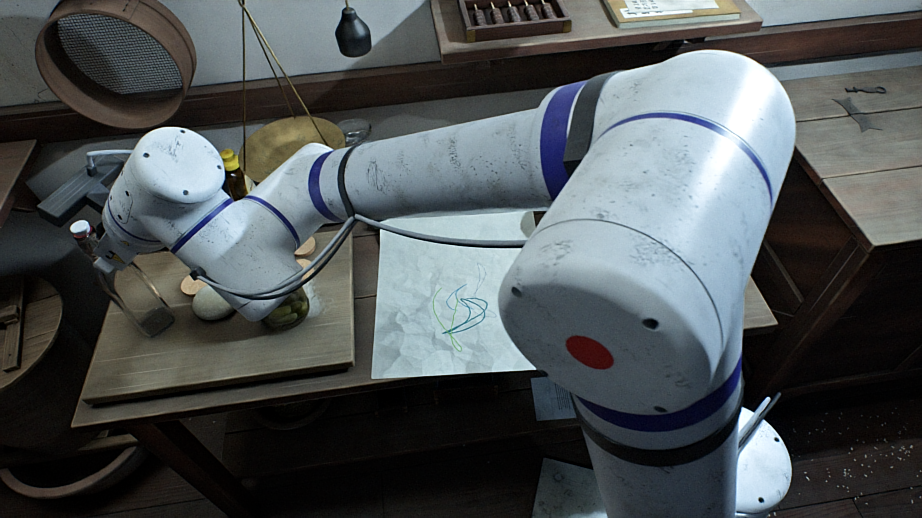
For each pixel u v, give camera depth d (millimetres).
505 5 1067
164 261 1167
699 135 359
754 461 790
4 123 1165
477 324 1091
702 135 359
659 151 351
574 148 452
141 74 1056
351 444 1508
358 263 1197
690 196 328
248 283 729
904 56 1393
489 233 1240
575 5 1075
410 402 1579
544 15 1024
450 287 1148
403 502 1603
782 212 1353
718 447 427
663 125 369
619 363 330
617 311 298
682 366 302
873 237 1023
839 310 1239
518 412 1552
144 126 1052
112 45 1093
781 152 394
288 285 676
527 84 1278
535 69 1252
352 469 1665
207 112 1214
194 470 1255
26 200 1273
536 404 1565
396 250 1214
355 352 1062
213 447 1718
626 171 344
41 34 904
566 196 360
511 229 1246
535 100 1332
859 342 1405
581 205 337
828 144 1185
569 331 334
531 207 553
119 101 1084
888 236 1023
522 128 523
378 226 676
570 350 347
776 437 812
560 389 1592
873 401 1756
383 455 1492
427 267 1185
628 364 327
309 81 1196
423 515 1580
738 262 331
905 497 1577
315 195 746
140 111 1083
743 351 1610
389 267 1187
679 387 317
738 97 386
